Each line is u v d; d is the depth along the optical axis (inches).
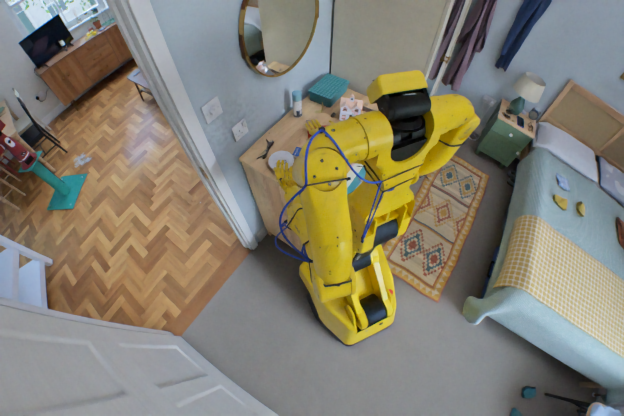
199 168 43.71
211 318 68.44
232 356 63.46
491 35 69.28
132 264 75.91
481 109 92.93
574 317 42.45
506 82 77.77
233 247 78.93
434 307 68.61
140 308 69.08
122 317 67.42
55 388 17.65
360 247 34.76
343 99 48.76
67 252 77.47
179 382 40.46
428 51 41.19
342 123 20.43
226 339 65.68
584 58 52.81
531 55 64.72
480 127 98.80
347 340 58.86
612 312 41.79
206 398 41.95
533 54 64.01
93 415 18.31
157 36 22.60
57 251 77.56
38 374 17.21
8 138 59.94
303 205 20.92
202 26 26.93
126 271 74.70
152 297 70.90
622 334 38.67
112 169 95.83
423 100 20.15
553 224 55.16
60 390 18.00
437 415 53.95
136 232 81.55
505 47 65.99
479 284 71.02
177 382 40.06
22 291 63.11
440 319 66.81
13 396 12.76
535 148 73.87
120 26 20.49
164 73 26.06
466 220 81.56
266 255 77.61
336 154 19.60
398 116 20.32
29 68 92.26
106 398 22.59
